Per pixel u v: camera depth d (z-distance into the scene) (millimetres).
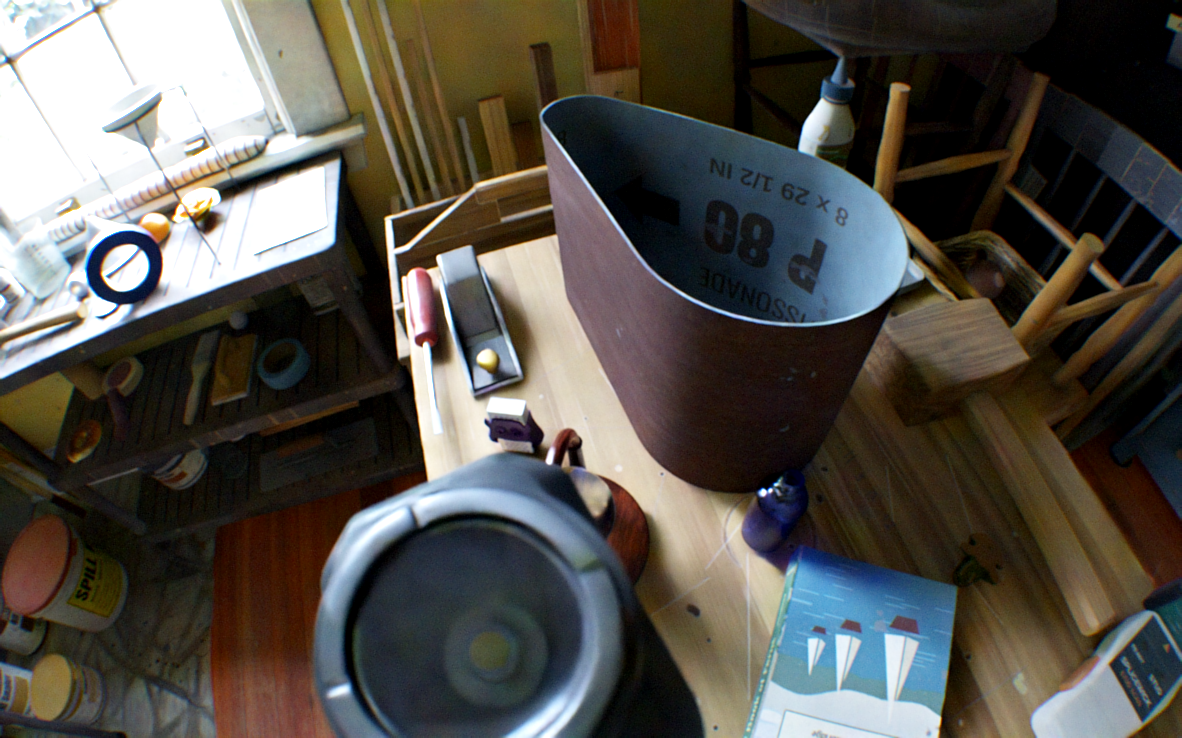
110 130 603
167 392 1034
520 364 523
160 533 1166
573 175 376
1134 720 246
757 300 496
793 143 1304
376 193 1089
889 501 409
